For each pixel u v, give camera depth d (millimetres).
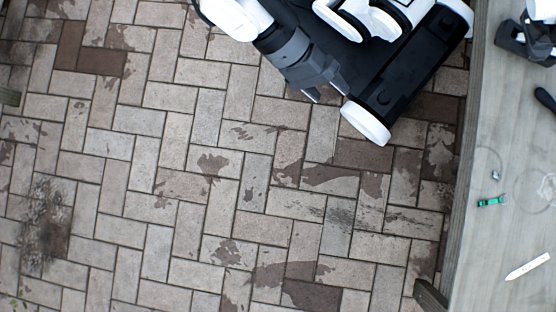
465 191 1776
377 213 2045
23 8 2269
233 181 2106
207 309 2073
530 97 1244
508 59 1257
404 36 1920
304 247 2060
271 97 2125
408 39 1902
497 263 1219
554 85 1241
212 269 2086
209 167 2121
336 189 2067
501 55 1260
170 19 2190
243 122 2125
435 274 2007
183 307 2083
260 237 2079
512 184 1232
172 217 2118
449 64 2068
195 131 2139
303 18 1961
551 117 1235
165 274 2102
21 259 2165
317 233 2060
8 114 2233
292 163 2093
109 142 2169
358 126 2045
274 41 1010
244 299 2063
